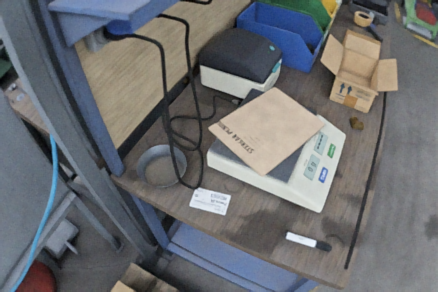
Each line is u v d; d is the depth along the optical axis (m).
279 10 1.203
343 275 0.655
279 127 0.845
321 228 0.744
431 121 2.139
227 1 1.077
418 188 1.731
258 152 0.790
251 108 0.893
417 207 1.639
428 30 3.324
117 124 0.780
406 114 2.186
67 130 0.617
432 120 2.147
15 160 0.766
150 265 1.477
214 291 1.397
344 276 0.653
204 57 0.984
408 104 2.266
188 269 1.475
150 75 0.835
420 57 2.795
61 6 0.389
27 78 0.460
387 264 1.421
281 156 0.781
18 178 0.797
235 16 1.204
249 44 0.986
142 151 0.913
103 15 0.362
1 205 0.744
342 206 0.782
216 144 0.814
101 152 0.770
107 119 0.732
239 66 0.940
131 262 1.490
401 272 1.373
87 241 1.555
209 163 0.844
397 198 1.696
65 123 0.603
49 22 0.437
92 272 1.436
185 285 1.417
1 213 0.749
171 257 1.510
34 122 0.937
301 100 1.050
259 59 0.958
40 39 0.498
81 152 0.689
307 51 1.077
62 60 0.512
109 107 0.722
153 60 0.817
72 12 0.387
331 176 0.803
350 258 0.681
